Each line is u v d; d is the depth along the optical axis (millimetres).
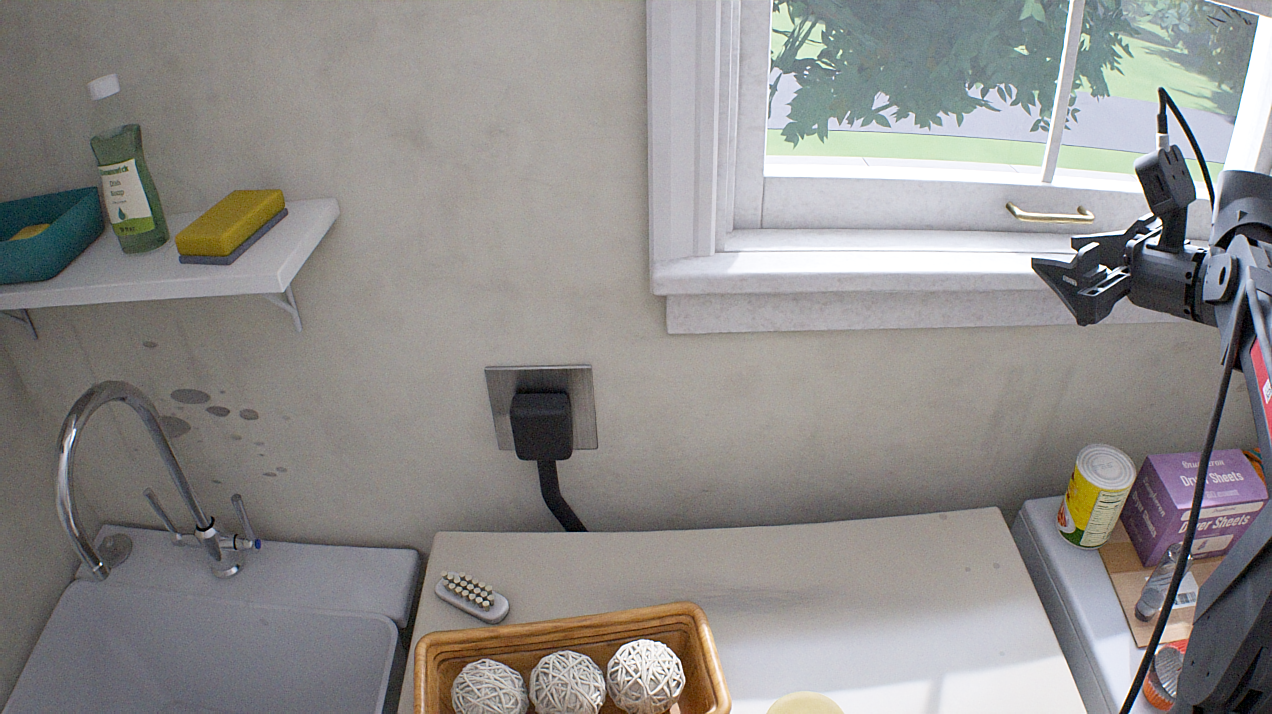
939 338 782
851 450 868
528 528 923
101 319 724
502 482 876
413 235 692
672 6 570
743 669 670
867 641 689
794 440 855
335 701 926
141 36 552
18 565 722
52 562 795
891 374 807
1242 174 409
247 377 778
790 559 784
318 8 562
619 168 665
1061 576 733
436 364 777
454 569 770
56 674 723
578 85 620
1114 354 807
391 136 635
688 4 573
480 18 581
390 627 810
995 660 655
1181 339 800
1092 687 637
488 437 836
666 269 685
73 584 798
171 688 939
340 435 829
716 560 786
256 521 916
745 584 757
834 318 746
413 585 883
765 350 782
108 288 536
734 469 876
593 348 773
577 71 613
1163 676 593
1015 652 660
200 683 923
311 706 937
